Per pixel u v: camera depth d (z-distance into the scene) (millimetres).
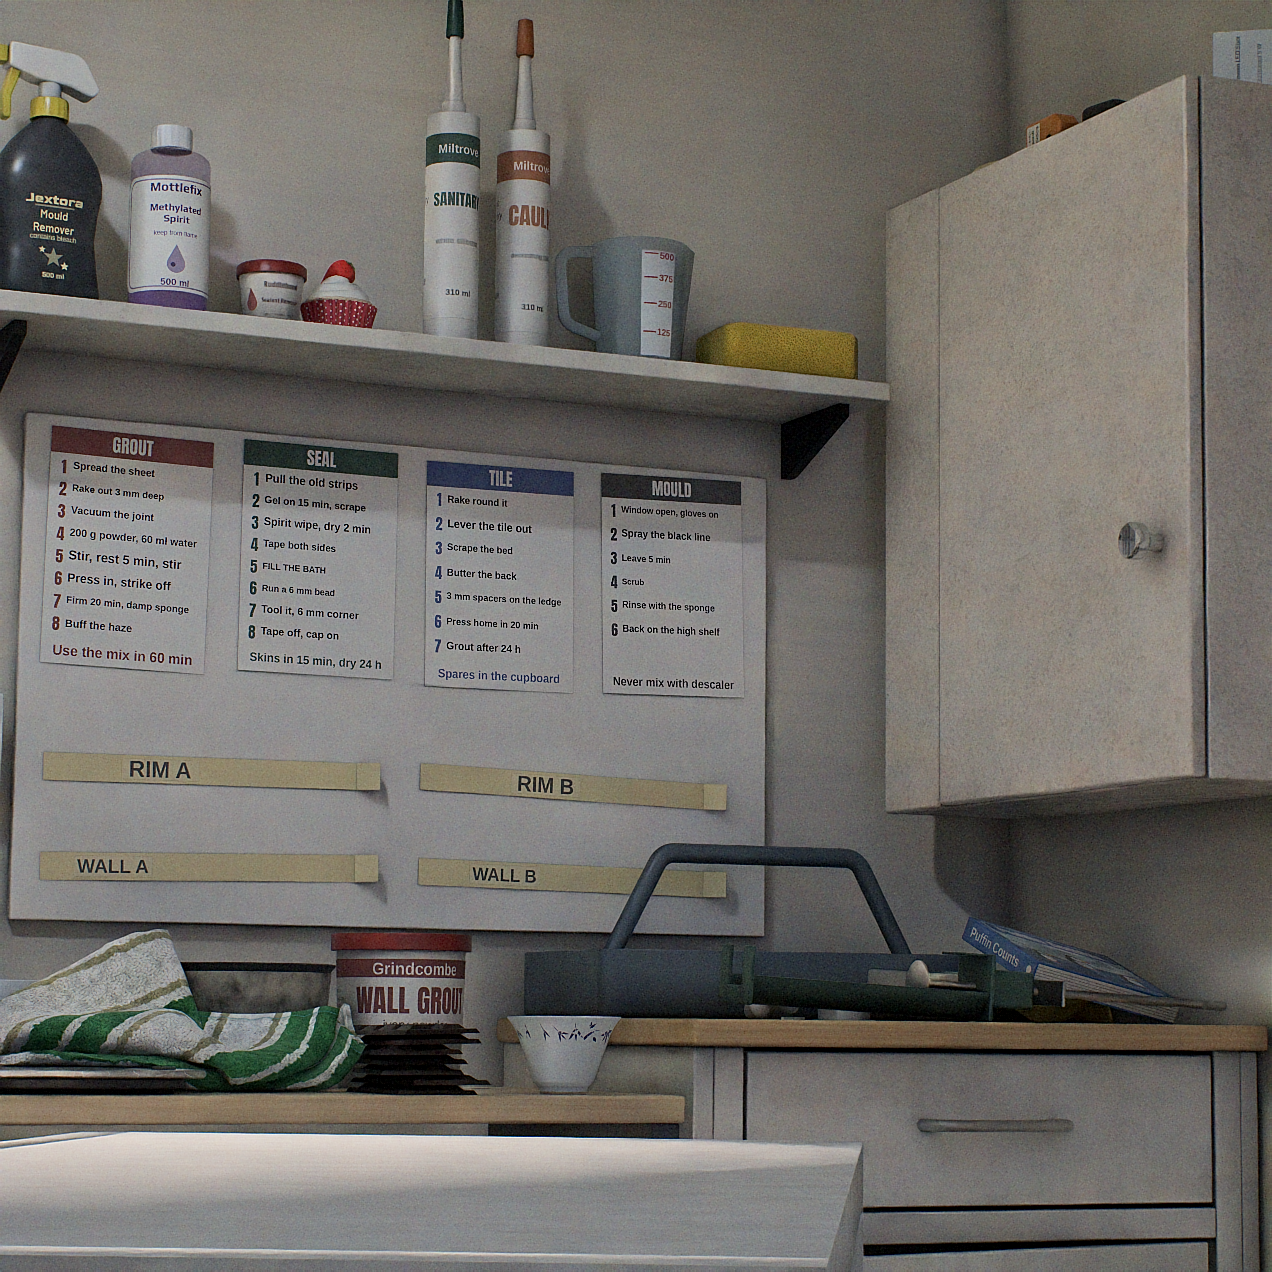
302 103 2989
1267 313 2720
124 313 2739
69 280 2770
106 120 2908
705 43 3174
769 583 3139
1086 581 2802
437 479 2991
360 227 3000
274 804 2893
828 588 3166
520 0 3094
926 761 3040
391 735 2947
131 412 2889
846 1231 908
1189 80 2714
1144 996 2806
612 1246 702
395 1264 655
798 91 3212
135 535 2864
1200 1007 2822
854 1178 1089
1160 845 2980
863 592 3182
